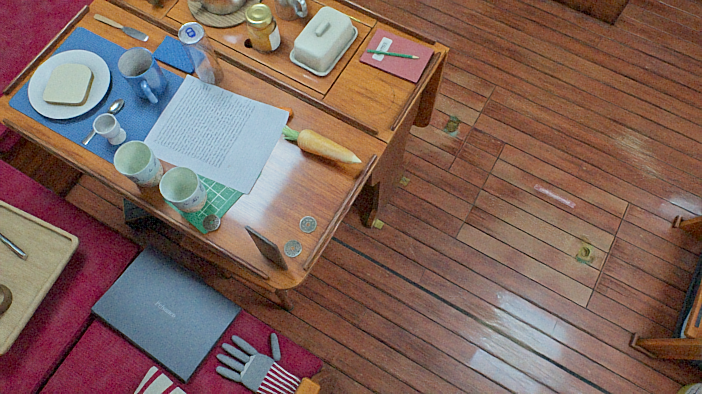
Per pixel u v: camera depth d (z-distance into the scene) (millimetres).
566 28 2151
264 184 1097
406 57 1197
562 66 2080
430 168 1918
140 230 1841
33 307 1217
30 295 1239
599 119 1986
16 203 1404
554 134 1964
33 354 1258
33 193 1421
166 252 1809
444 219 1842
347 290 1751
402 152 1627
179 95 1178
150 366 1233
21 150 1606
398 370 1652
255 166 1110
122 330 1246
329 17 1186
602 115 1993
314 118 1155
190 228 1063
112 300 1278
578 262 1777
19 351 1257
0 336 1203
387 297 1740
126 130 1148
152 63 1098
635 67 2074
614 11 2091
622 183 1885
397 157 1586
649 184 1882
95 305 1271
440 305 1728
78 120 1159
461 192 1880
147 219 1795
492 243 1807
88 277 1326
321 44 1158
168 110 1164
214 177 1101
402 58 1200
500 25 2161
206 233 1058
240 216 1071
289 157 1120
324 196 1085
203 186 1040
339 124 1148
